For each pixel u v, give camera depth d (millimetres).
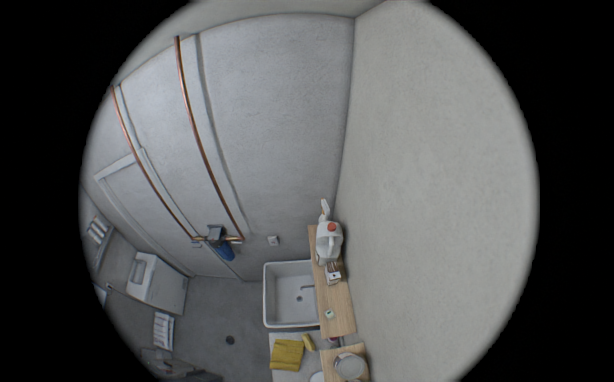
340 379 381
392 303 347
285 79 484
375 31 242
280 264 1407
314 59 434
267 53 396
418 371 161
